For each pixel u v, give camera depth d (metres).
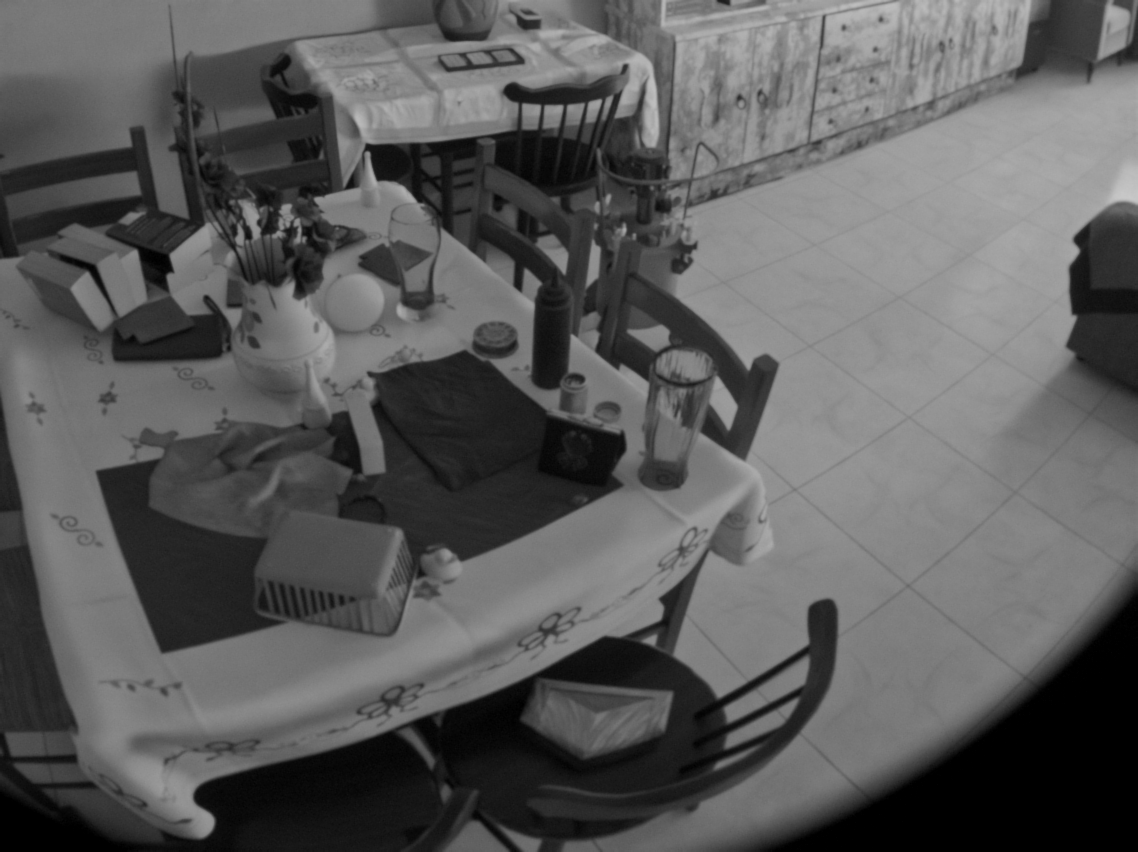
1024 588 1.092
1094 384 1.678
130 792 0.479
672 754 0.691
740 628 1.255
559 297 1.102
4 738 0.757
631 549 0.811
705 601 1.352
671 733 0.730
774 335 2.294
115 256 1.260
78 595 0.701
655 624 1.120
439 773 0.832
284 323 1.085
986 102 3.911
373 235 1.608
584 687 0.795
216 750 0.576
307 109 2.371
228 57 2.782
